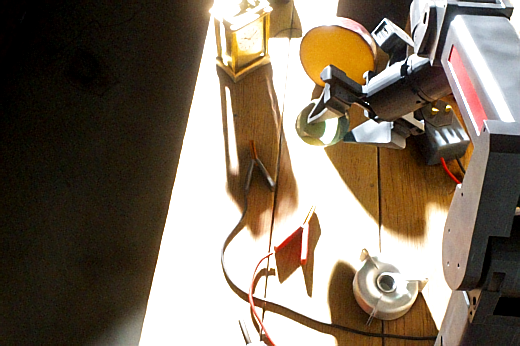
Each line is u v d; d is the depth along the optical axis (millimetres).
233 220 762
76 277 1670
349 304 694
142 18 2322
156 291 705
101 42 2243
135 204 1812
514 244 328
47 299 1632
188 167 813
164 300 698
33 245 1731
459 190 355
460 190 353
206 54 944
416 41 541
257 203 777
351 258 729
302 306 693
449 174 785
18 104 2059
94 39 2253
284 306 688
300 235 749
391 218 762
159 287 708
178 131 1982
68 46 2231
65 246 1728
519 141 306
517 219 338
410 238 745
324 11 1005
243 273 718
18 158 1920
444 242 380
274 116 866
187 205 776
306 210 771
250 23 828
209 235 750
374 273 684
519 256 327
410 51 644
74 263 1696
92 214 1792
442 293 701
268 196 784
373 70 831
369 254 687
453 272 355
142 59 2187
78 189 1847
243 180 799
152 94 2082
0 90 2099
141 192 1838
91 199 1824
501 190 314
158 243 1732
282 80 909
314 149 830
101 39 2253
